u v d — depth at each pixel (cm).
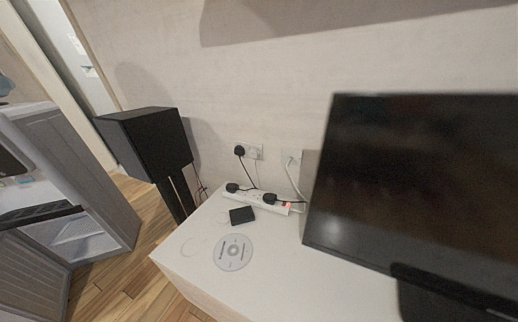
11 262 61.7
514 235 21.9
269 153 69.6
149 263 90.4
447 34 33.5
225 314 45.2
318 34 42.1
